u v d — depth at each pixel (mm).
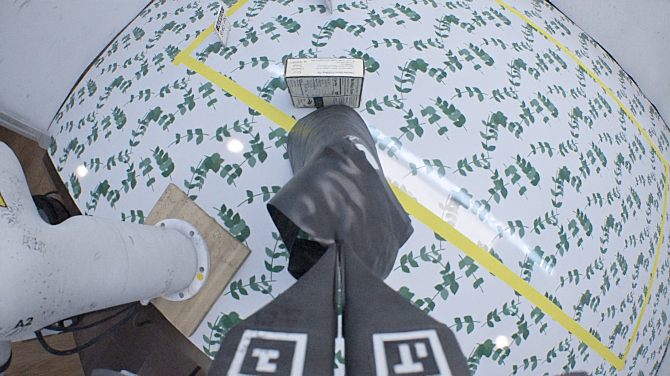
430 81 427
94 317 1109
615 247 344
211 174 397
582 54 454
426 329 66
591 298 326
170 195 373
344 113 318
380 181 176
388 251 166
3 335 66
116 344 1076
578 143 396
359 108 416
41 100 391
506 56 442
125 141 417
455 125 407
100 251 168
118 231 206
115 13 448
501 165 390
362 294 87
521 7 484
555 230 361
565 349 308
